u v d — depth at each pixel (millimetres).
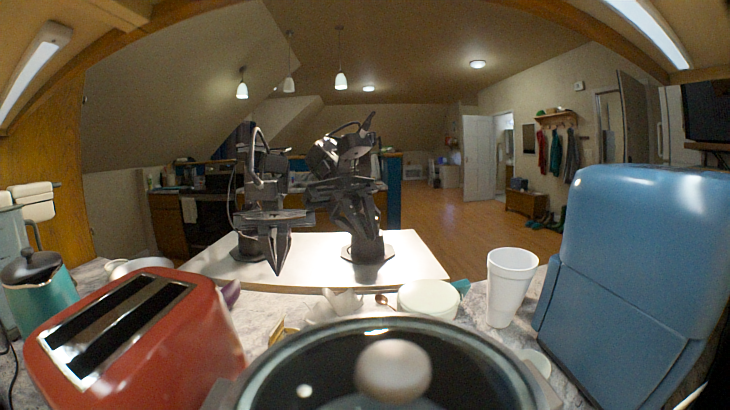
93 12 80
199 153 3466
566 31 1794
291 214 423
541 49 2488
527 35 2214
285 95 5831
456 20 2235
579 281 191
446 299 261
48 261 114
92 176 1508
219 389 123
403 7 2086
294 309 448
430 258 770
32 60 69
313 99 6048
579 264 198
